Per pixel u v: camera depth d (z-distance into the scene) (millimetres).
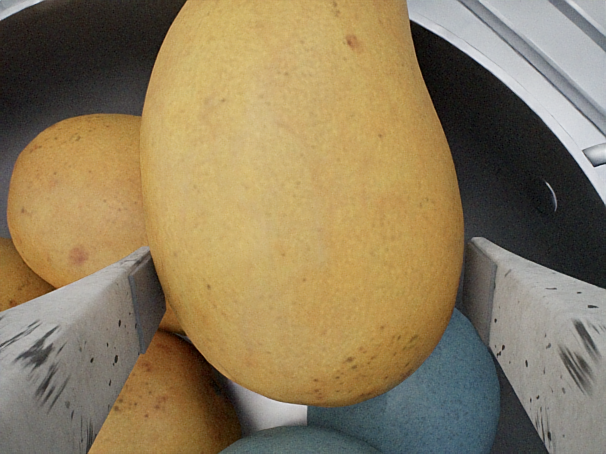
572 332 72
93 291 92
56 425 71
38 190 136
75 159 139
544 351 80
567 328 73
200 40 95
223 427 148
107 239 135
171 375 141
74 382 78
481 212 172
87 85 183
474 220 176
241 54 92
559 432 73
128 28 164
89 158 139
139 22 163
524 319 88
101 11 154
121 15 158
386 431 130
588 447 64
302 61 92
